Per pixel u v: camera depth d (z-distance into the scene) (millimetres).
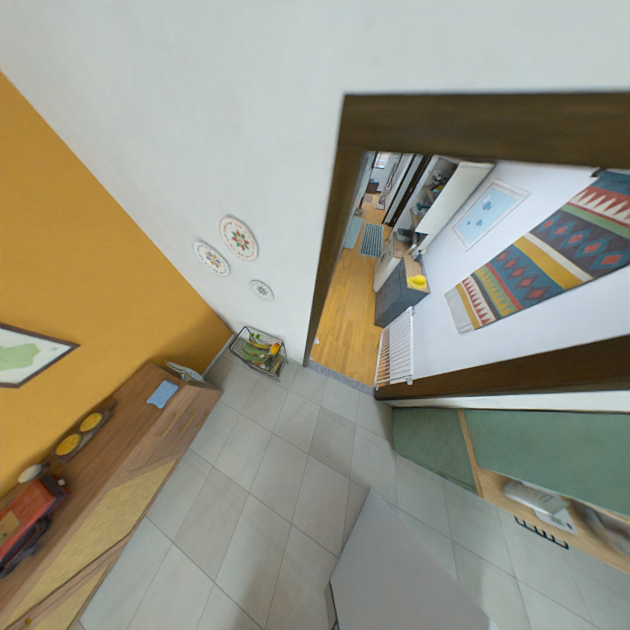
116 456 809
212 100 318
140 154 492
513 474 685
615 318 535
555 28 162
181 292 1233
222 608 964
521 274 847
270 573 1045
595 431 535
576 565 1100
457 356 1072
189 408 1175
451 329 1197
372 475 1359
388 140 257
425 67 204
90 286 767
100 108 428
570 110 183
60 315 709
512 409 768
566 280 672
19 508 641
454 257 1436
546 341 679
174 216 667
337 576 999
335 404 1703
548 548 1143
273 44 238
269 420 1592
